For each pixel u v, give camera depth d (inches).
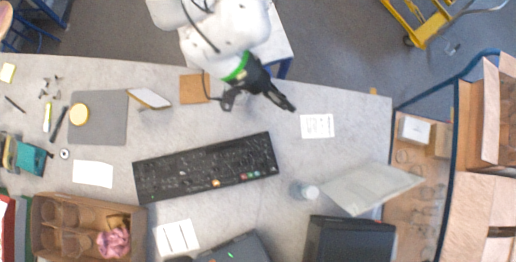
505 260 27.88
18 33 68.76
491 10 44.61
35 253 31.56
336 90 40.82
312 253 32.19
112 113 40.33
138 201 37.35
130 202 38.48
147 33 78.12
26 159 36.95
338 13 78.81
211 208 38.36
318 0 79.48
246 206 38.38
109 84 41.20
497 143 31.70
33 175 39.02
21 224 34.33
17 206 35.60
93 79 41.36
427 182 62.54
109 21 79.00
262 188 38.75
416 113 74.07
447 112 74.07
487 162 33.65
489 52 34.45
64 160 39.41
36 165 37.86
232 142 39.10
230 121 40.20
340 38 77.53
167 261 36.61
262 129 40.00
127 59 76.94
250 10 23.86
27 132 40.12
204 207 38.38
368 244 30.61
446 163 63.19
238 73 30.07
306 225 37.90
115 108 40.44
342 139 39.71
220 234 37.79
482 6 80.36
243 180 37.73
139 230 34.66
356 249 30.55
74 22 79.27
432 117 73.86
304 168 39.13
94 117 40.26
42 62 42.00
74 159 39.44
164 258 37.23
